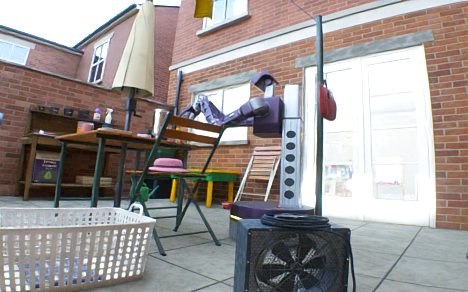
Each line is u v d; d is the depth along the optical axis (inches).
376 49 110.97
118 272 34.40
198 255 50.87
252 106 64.04
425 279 38.87
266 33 151.27
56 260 29.31
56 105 134.69
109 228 33.70
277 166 125.15
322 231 29.83
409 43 102.68
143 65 84.12
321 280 31.58
